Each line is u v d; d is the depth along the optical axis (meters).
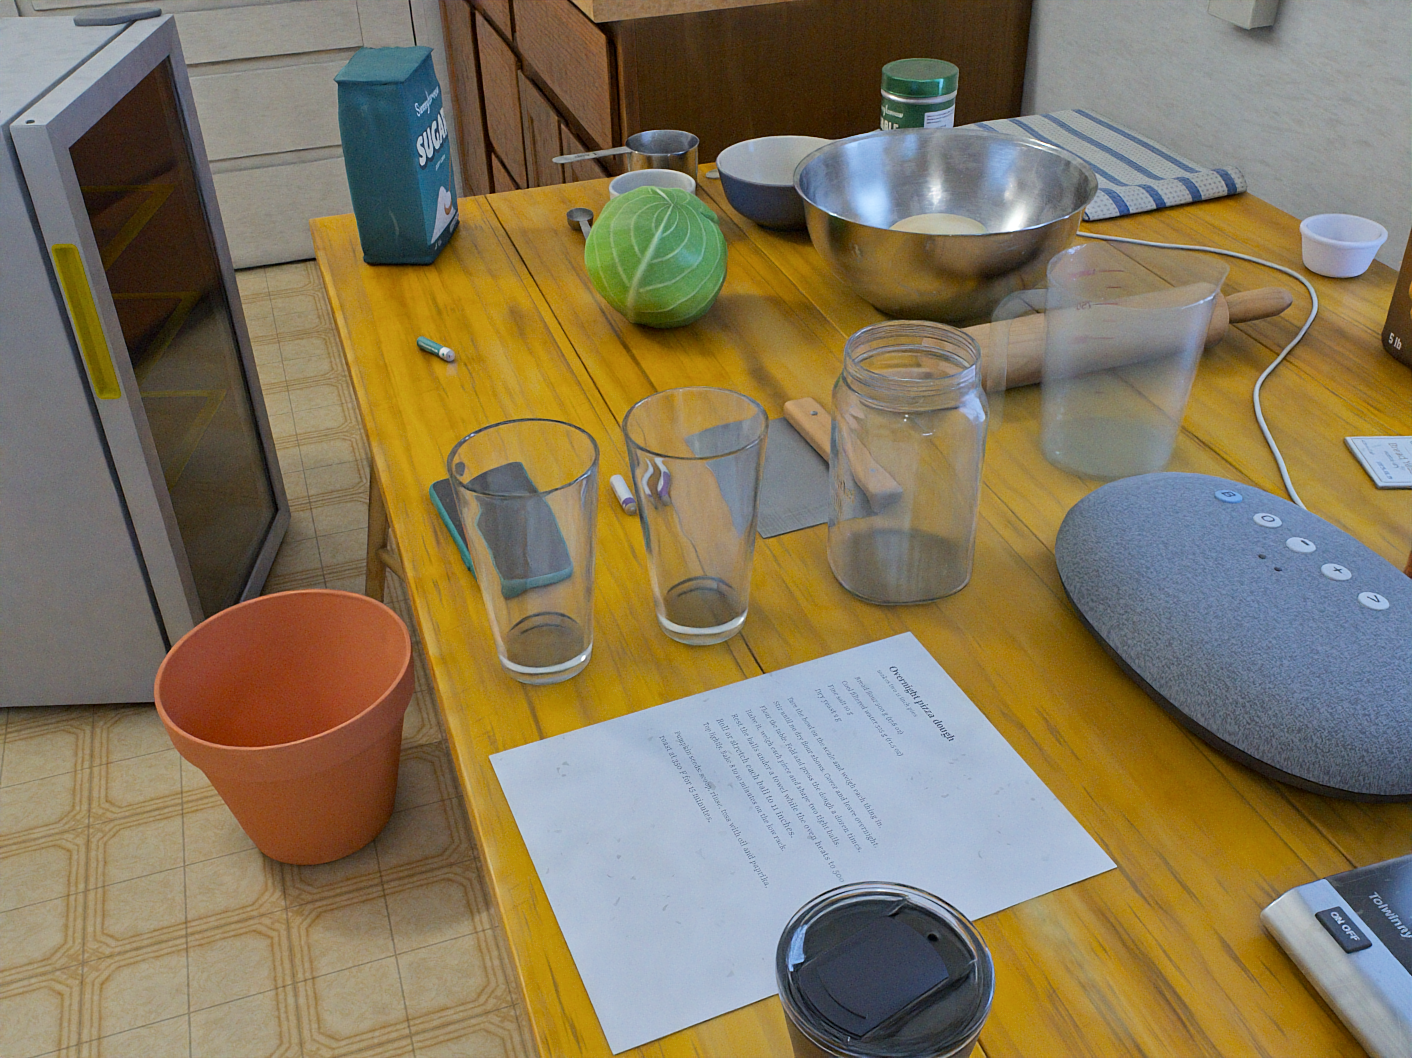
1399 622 0.784
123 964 1.653
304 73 3.146
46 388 1.728
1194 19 1.644
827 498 1.023
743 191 1.400
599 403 1.153
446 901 1.718
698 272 1.207
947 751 0.800
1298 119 1.515
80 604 1.916
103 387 1.736
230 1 3.026
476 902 1.716
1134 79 1.775
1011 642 0.882
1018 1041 0.643
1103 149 1.611
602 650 0.885
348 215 1.515
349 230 1.479
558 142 2.195
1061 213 1.293
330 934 1.681
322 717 1.885
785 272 1.364
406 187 1.344
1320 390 1.142
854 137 1.344
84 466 1.792
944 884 0.719
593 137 1.986
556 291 1.339
